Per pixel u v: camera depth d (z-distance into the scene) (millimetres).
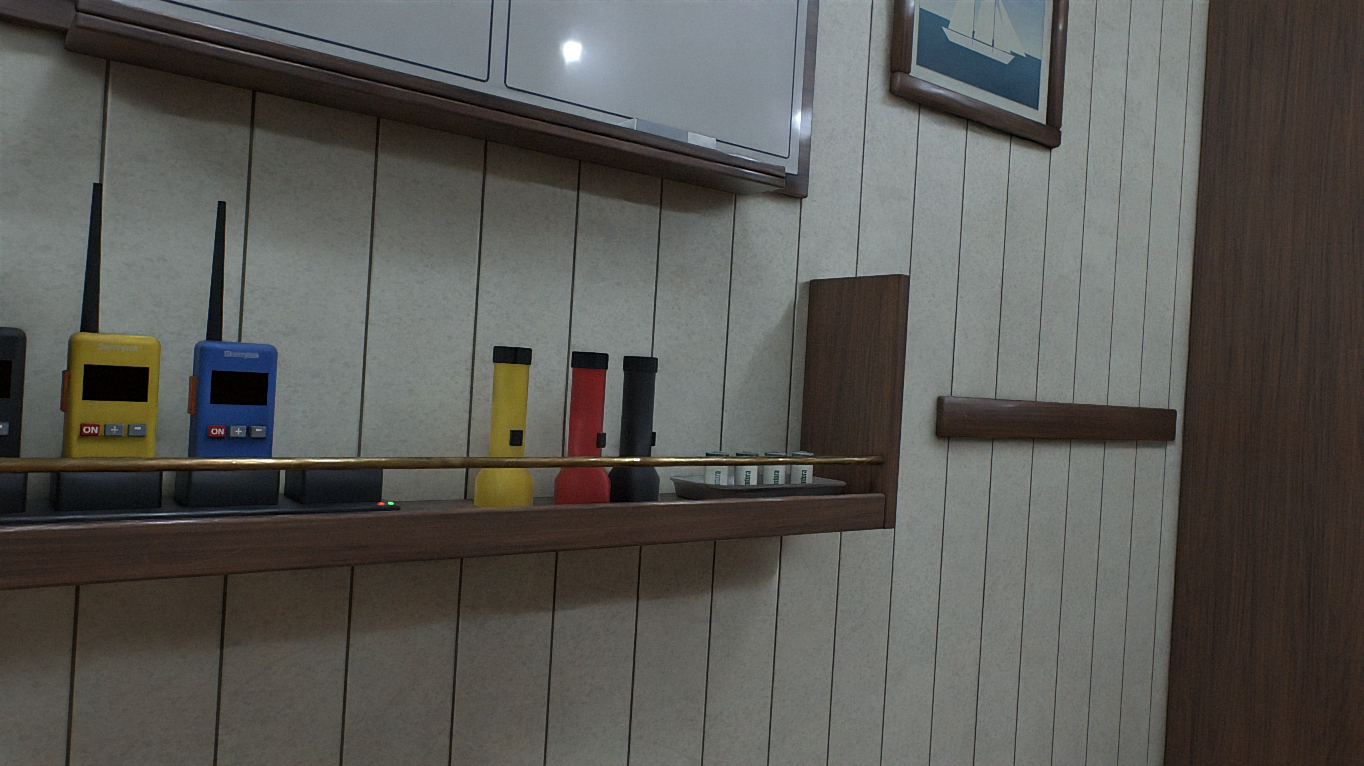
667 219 1113
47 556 634
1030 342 1558
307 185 870
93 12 701
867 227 1317
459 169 957
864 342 1170
